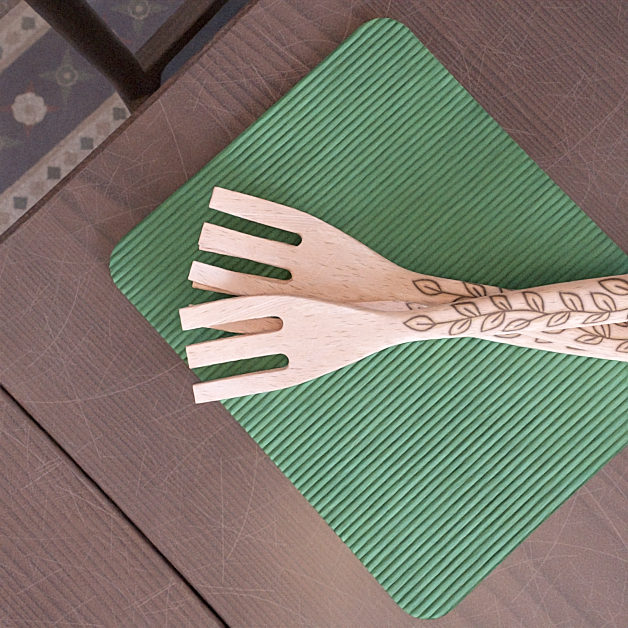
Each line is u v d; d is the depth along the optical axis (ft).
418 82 1.455
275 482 1.398
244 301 1.346
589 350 1.332
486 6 1.484
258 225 1.430
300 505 1.394
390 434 1.391
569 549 1.386
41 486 1.400
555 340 1.330
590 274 1.418
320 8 1.485
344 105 1.451
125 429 1.409
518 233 1.426
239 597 1.379
